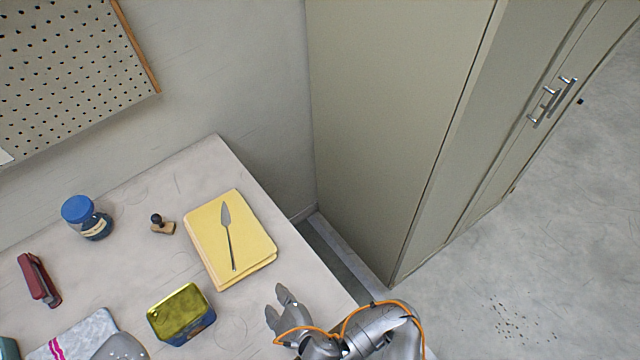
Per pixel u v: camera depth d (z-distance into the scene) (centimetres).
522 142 139.0
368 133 117.4
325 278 95.7
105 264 100.4
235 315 92.1
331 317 90.8
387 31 85.8
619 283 181.1
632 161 215.2
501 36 66.7
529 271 186.1
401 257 149.9
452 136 87.5
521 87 95.2
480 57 69.6
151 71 90.0
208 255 97.0
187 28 92.9
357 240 181.7
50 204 103.1
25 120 80.4
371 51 94.5
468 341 171.2
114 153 104.7
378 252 167.4
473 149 106.8
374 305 77.2
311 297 93.5
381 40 89.2
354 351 72.4
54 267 100.6
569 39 89.8
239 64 109.9
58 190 101.7
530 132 135.9
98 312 91.3
